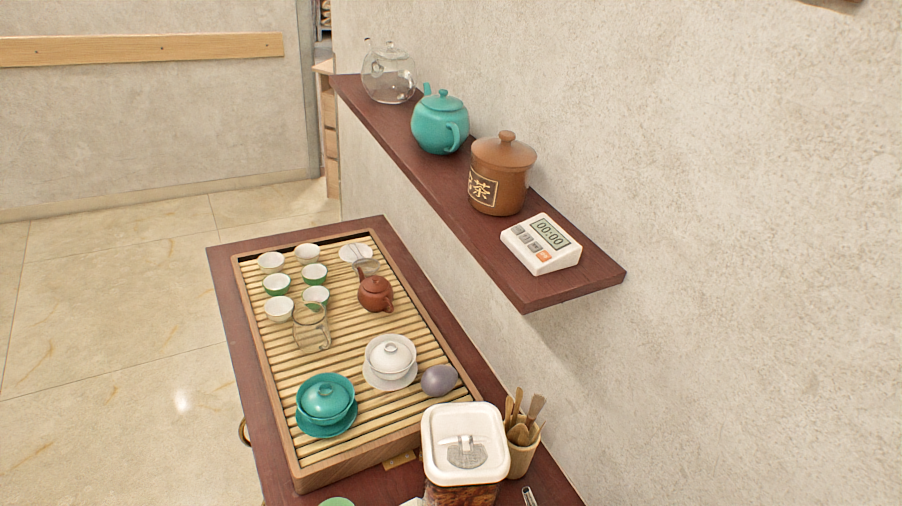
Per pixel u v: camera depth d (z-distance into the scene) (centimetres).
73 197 252.8
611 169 66.6
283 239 138.2
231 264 127.8
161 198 273.1
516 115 82.7
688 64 53.5
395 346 95.3
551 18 70.4
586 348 79.8
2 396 173.9
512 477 90.5
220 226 262.2
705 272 57.3
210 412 178.2
